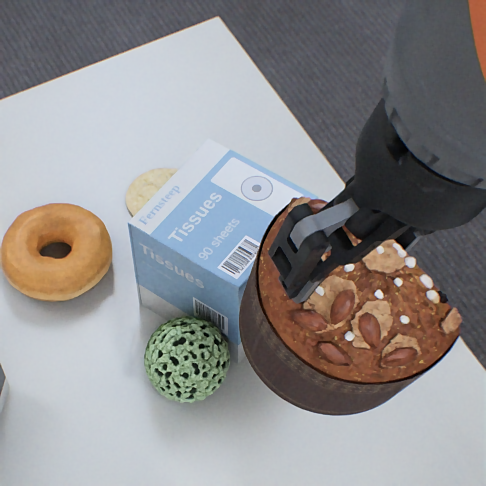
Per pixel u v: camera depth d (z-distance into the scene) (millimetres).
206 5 2203
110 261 953
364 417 884
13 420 898
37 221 960
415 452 866
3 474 873
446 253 1858
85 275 933
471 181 477
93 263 937
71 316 948
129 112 1070
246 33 2156
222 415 891
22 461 878
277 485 857
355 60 2104
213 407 895
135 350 927
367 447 870
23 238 951
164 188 864
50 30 2187
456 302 1806
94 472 870
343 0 2191
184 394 866
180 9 2200
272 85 2080
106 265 948
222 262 824
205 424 888
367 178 527
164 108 1070
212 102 1071
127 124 1061
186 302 888
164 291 900
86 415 897
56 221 961
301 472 862
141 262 886
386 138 503
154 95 1080
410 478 854
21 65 2139
